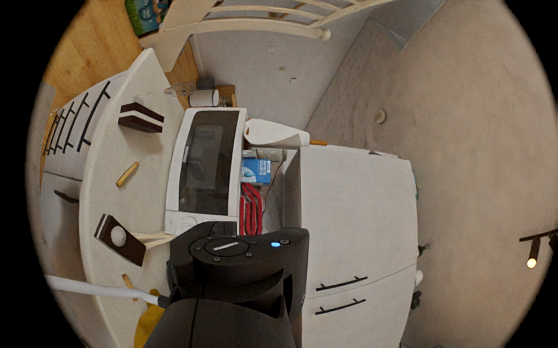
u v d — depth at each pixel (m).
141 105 0.188
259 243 0.087
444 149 0.650
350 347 0.349
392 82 1.040
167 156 0.388
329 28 1.372
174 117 0.398
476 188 0.427
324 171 0.514
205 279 0.055
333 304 0.401
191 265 0.053
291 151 0.868
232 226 0.145
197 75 1.873
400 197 0.566
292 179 0.613
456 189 0.561
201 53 1.558
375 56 1.190
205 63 1.756
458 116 0.519
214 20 0.645
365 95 1.459
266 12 1.148
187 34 0.671
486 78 0.255
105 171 0.141
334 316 0.387
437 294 0.496
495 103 0.250
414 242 0.531
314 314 0.379
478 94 0.346
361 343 0.360
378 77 1.211
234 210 0.413
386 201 0.543
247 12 1.111
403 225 0.537
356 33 1.385
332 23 1.293
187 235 0.081
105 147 0.136
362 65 1.438
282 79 2.304
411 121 0.907
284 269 0.081
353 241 0.474
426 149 0.793
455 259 0.472
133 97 0.190
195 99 1.828
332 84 2.282
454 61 0.428
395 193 0.564
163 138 0.354
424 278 0.647
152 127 0.243
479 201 0.400
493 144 0.312
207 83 1.951
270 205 0.767
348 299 0.414
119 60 0.402
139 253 0.184
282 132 0.521
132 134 0.215
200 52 1.536
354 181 0.531
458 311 0.287
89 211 0.092
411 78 0.830
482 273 0.261
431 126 0.735
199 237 0.082
